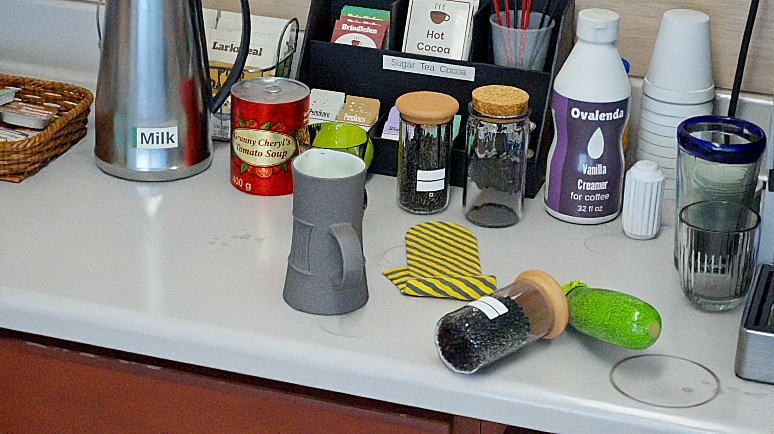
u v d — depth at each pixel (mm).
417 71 2087
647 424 1598
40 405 1829
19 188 1997
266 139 1975
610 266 1870
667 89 1995
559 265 1868
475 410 1645
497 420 1642
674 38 1981
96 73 2321
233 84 2053
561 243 1918
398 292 1795
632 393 1625
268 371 1698
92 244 1870
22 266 1816
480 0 2111
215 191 2010
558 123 1938
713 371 1669
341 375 1675
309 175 1696
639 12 2092
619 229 1958
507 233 1937
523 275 1704
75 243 1871
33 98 2175
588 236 1938
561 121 1931
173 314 1732
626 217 1933
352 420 1720
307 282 1737
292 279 1749
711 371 1668
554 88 1936
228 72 2152
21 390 1829
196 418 1775
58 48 2324
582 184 1942
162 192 2002
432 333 1717
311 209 1710
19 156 1995
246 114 1971
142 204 1970
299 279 1741
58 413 1826
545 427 1629
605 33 1895
